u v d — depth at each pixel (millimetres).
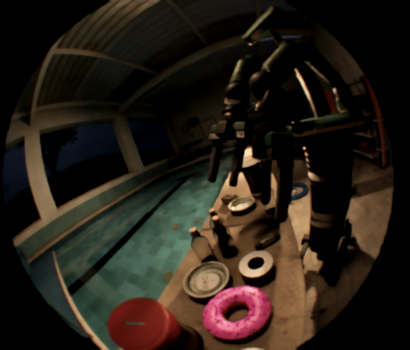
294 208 1516
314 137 509
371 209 515
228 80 4279
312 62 233
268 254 214
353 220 679
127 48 1379
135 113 3806
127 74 2172
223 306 147
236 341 84
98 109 2571
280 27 1276
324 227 477
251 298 140
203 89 4706
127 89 2709
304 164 2202
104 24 579
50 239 1099
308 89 444
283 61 194
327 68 203
